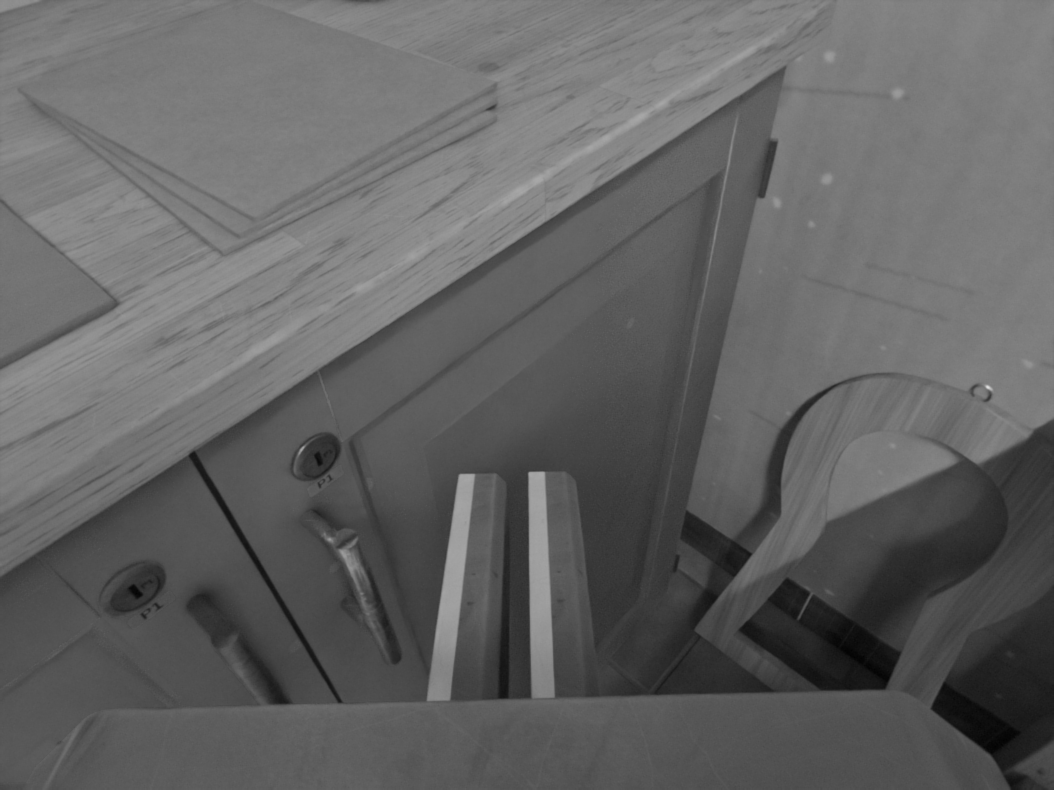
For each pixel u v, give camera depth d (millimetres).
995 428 699
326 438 345
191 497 305
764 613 1149
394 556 467
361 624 422
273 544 360
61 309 286
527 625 700
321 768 75
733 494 1072
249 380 276
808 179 707
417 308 352
